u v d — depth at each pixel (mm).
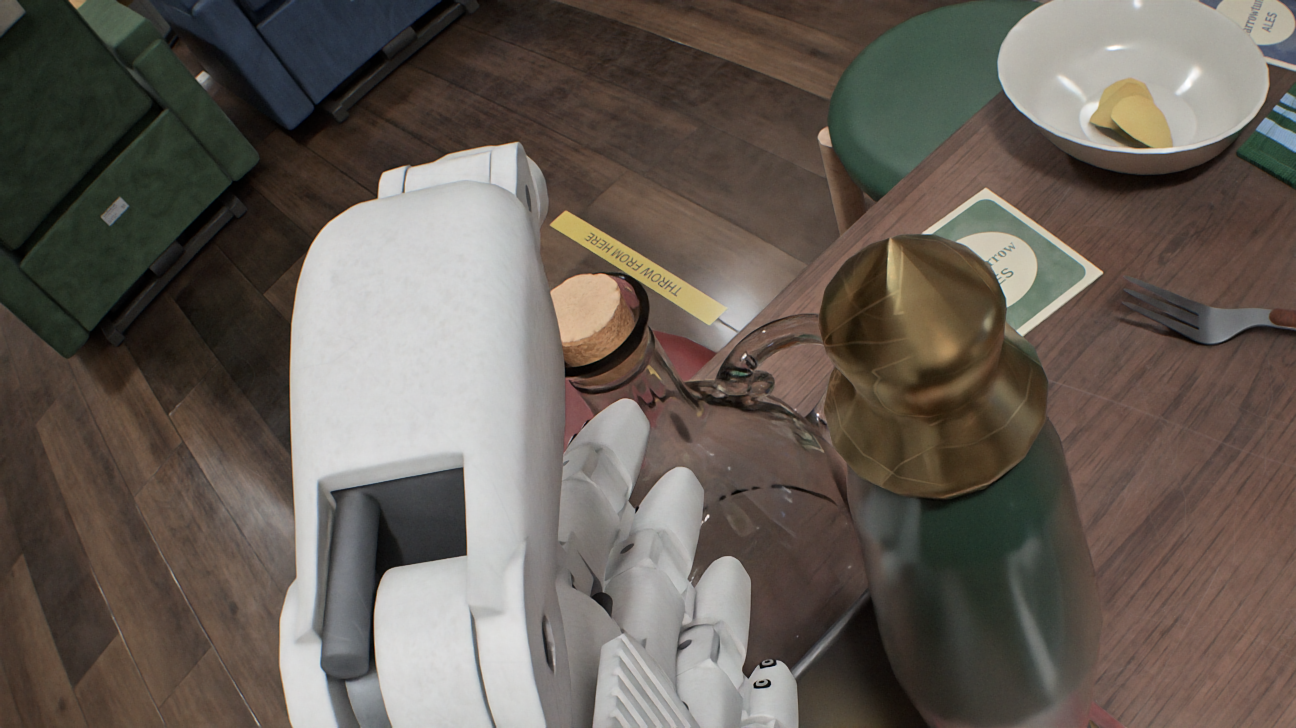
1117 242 542
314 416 73
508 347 76
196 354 2376
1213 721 425
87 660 2059
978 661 203
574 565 152
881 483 161
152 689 1952
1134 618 456
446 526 78
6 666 2164
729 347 590
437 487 74
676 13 2354
